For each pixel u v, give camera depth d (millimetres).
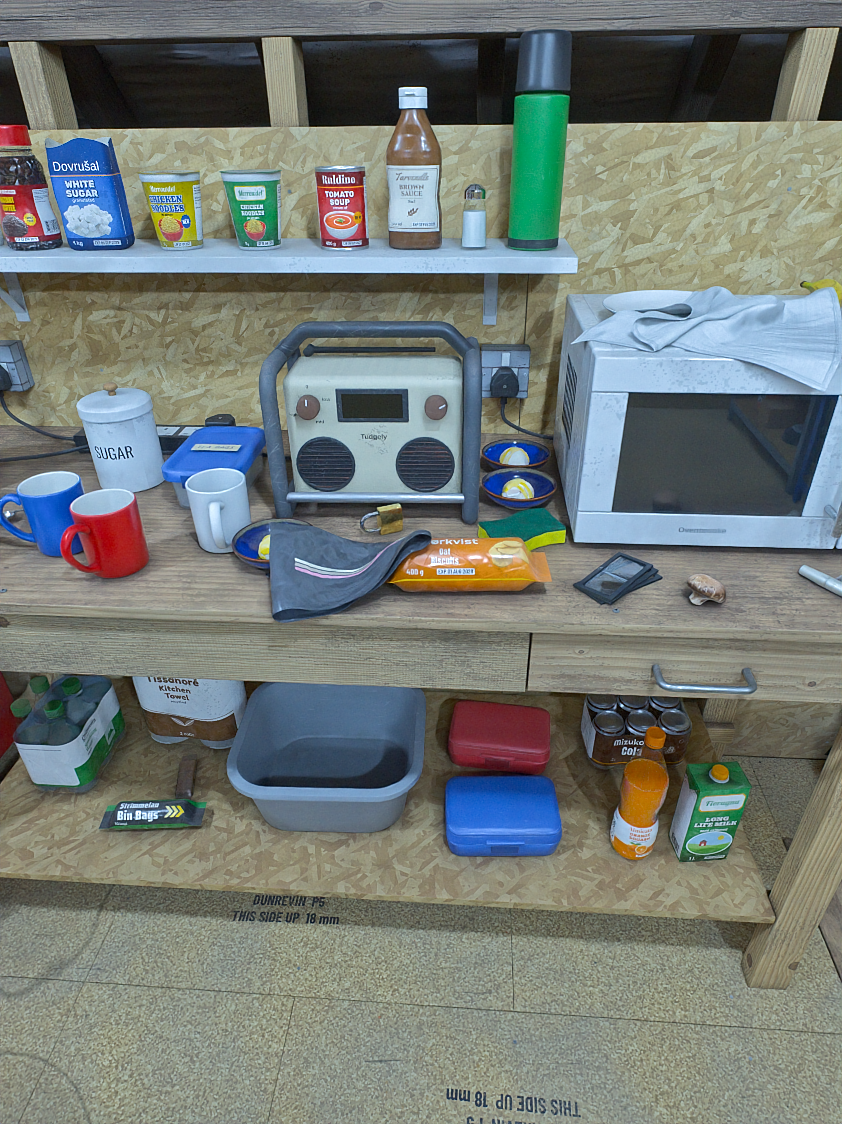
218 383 1338
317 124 1544
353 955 1348
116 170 1073
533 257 999
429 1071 1182
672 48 1331
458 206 1149
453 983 1303
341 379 954
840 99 1425
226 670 931
